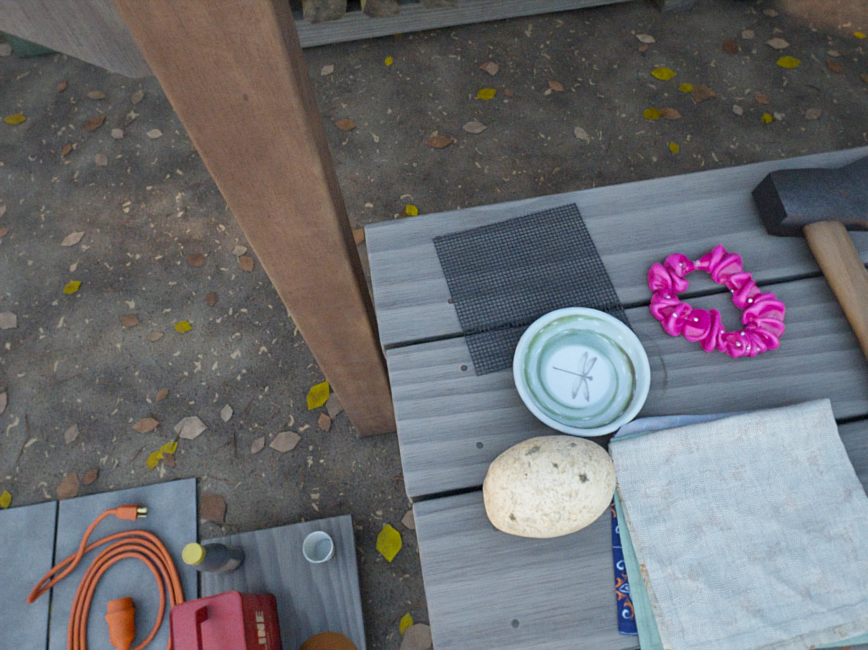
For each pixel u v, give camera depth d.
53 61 1.751
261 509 1.212
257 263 1.447
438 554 0.413
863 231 0.506
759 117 1.587
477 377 0.464
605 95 1.632
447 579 0.406
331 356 0.862
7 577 1.163
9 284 1.445
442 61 1.701
